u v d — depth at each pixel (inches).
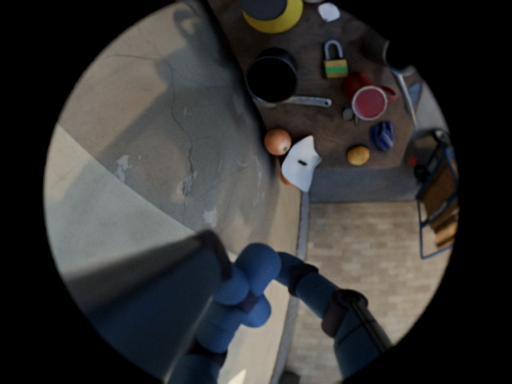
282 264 3.57
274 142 16.99
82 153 3.67
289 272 3.33
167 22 5.67
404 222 60.08
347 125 15.36
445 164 24.76
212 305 2.37
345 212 77.82
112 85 4.23
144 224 6.30
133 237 5.71
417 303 37.77
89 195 4.02
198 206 9.82
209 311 2.29
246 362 14.49
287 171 20.25
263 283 2.50
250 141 17.26
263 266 2.49
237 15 8.09
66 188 3.18
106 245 4.50
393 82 9.22
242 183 15.37
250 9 3.74
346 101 13.01
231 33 9.64
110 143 4.72
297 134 18.50
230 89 13.28
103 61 3.48
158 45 5.73
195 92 9.15
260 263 2.50
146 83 5.78
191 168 9.28
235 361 12.14
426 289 38.56
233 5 7.29
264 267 2.48
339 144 17.97
